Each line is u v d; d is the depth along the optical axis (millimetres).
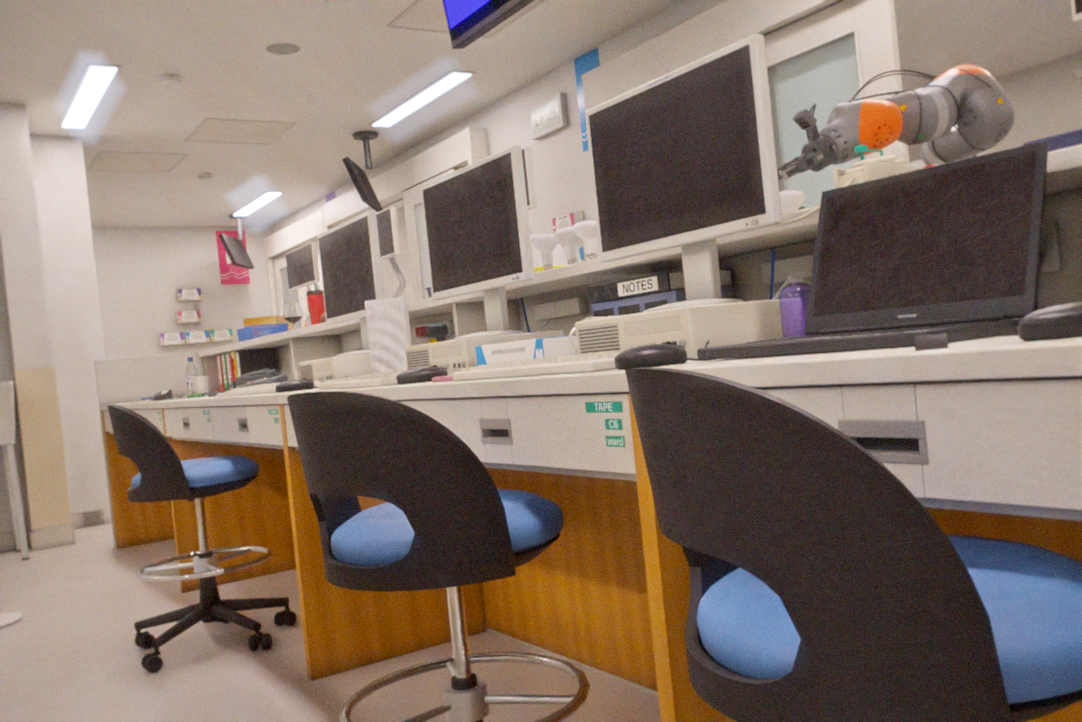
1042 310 929
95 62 4979
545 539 1514
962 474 914
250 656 2913
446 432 1384
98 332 6347
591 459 1422
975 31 6029
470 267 2480
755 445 740
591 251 2389
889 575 703
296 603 3538
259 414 2802
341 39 5009
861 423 1004
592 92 5378
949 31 5972
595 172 1997
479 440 1704
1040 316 920
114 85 5377
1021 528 1456
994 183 1342
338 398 1402
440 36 5118
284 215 10198
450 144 6802
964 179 1383
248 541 4076
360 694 1671
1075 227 1581
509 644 2767
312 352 4279
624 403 1343
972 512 1522
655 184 1845
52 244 6220
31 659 3134
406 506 1397
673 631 1316
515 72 5905
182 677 2770
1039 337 917
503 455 1638
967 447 907
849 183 1665
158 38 4732
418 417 1377
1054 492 840
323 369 3053
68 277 6263
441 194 2572
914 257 1419
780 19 4208
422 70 5675
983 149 2520
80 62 4956
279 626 3233
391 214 4526
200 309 10310
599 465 1406
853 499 704
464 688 1598
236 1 4373
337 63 5390
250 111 6166
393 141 7375
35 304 5532
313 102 6108
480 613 2915
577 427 1445
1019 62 6911
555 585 2575
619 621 2346
